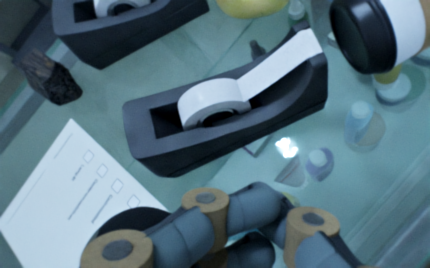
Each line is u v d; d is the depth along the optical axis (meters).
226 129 0.222
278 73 0.202
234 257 0.091
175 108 0.244
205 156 0.239
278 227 0.094
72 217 0.304
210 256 0.089
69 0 0.305
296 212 0.094
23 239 0.321
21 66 0.327
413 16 0.180
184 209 0.081
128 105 0.234
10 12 1.726
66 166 0.325
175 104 0.238
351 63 0.230
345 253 0.079
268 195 0.089
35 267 0.305
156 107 0.234
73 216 0.304
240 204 0.086
